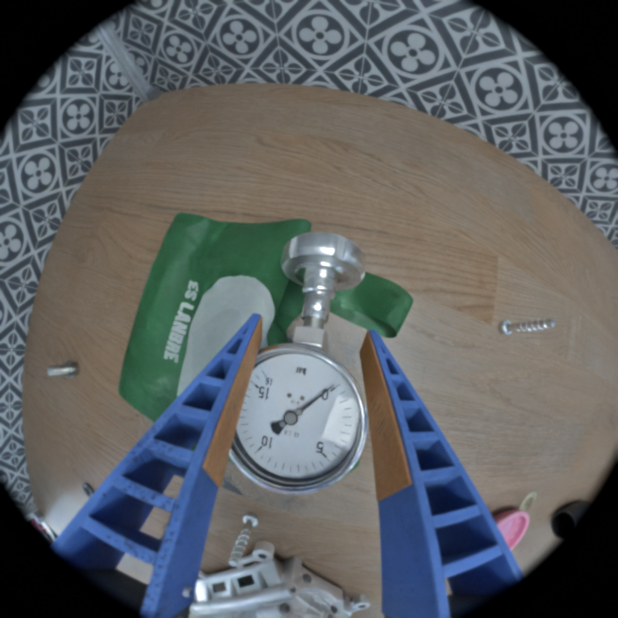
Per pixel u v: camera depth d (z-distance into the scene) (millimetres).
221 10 155
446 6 88
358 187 265
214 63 274
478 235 247
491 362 222
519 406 208
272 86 315
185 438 60
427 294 240
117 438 232
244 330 94
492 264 240
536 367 213
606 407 176
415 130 280
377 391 81
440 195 258
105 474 222
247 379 88
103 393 243
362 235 254
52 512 201
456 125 279
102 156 325
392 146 275
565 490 161
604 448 157
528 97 146
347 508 206
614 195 145
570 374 203
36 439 235
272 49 239
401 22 141
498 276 237
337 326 241
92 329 259
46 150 198
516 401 209
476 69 160
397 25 148
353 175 268
